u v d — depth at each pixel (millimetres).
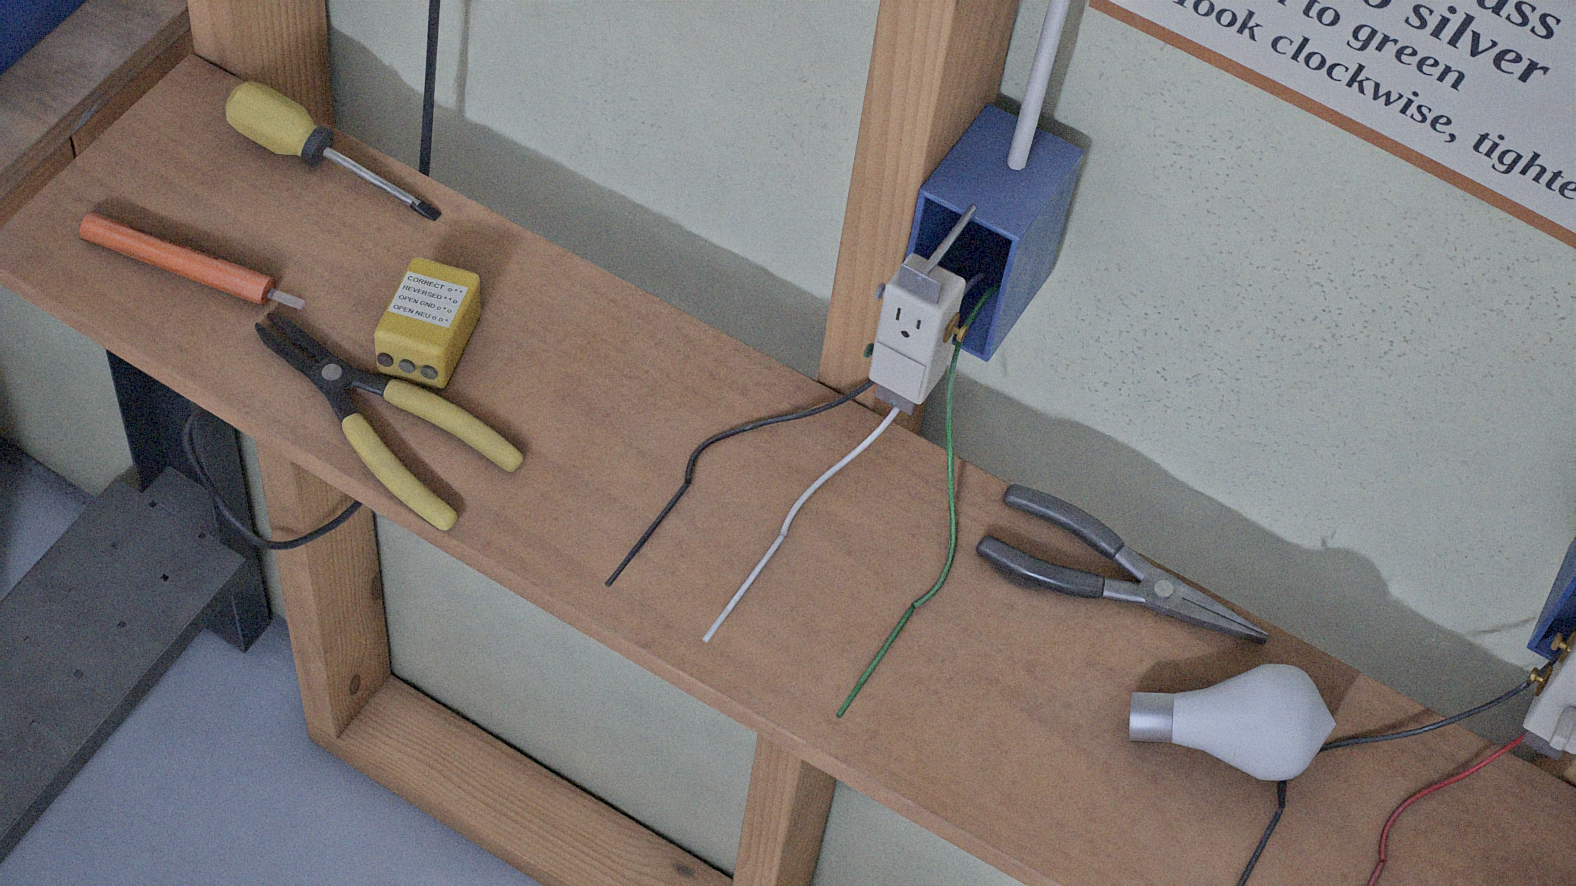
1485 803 1133
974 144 1130
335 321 1259
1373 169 1063
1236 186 1122
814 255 1347
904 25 1034
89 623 1942
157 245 1260
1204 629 1184
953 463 1209
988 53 1102
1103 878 1092
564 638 1883
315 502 1784
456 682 2070
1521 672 1256
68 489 2260
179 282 1267
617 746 1976
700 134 1325
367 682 2077
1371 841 1115
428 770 2067
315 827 2062
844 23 1194
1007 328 1178
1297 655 1179
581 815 2053
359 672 2047
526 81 1380
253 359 1238
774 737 1137
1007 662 1163
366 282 1278
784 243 1355
